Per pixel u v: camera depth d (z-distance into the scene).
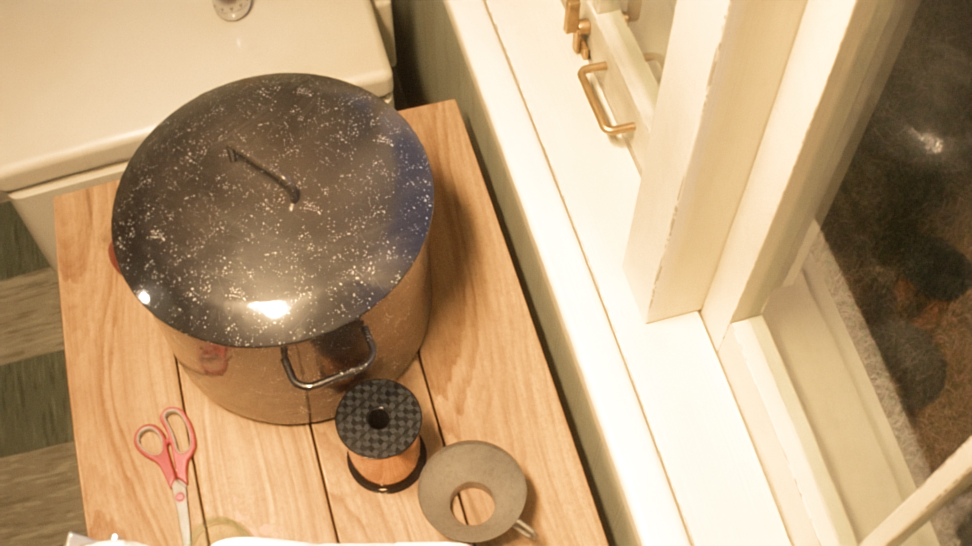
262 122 1.186
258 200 1.125
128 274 1.120
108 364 1.336
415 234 1.140
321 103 1.207
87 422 1.296
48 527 2.122
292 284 1.093
